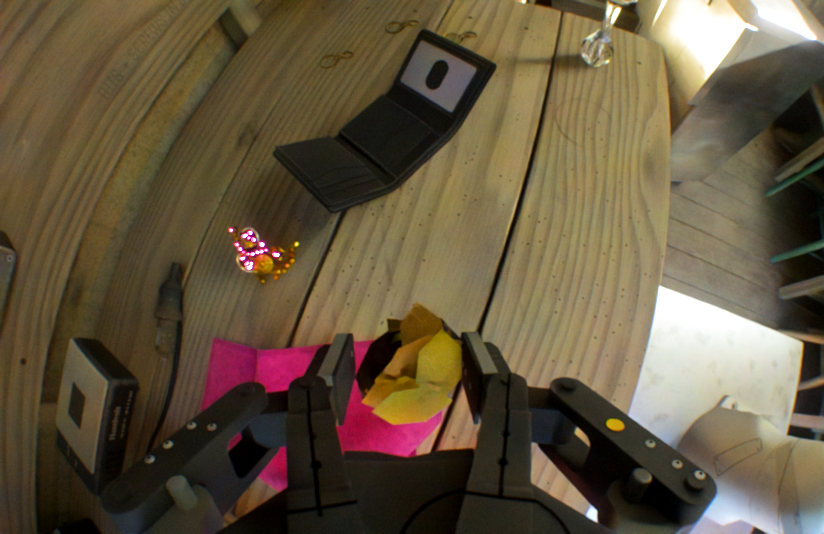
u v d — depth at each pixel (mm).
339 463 57
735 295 922
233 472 70
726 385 316
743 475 191
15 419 164
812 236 882
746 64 416
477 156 259
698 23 463
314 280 256
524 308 223
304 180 225
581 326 213
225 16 325
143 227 298
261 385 92
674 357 343
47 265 202
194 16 262
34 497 168
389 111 274
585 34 282
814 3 491
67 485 250
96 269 296
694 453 278
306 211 267
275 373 218
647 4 624
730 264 955
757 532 607
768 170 1007
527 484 50
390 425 192
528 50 284
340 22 333
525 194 244
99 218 285
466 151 261
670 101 705
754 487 168
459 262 239
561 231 233
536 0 1443
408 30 312
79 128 199
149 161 331
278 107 306
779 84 422
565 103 261
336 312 242
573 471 76
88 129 208
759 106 517
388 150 264
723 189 1031
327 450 61
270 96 314
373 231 254
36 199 177
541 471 191
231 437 72
